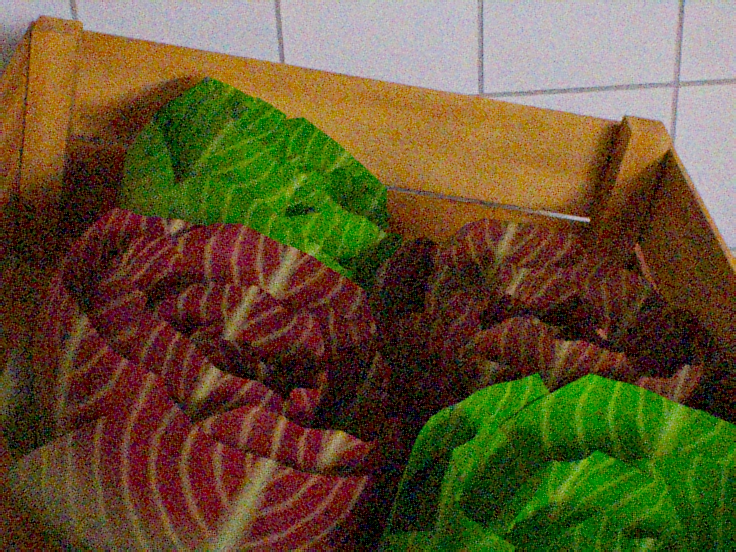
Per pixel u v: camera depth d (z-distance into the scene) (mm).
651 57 688
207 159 538
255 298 467
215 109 551
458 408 408
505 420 430
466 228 539
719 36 683
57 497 393
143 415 374
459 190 656
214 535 384
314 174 595
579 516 422
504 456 419
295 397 424
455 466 372
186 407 402
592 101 699
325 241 540
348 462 398
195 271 490
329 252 545
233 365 464
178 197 530
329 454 395
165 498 380
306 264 496
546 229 556
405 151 645
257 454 385
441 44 681
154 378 372
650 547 396
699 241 570
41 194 630
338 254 547
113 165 645
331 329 474
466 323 476
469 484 410
